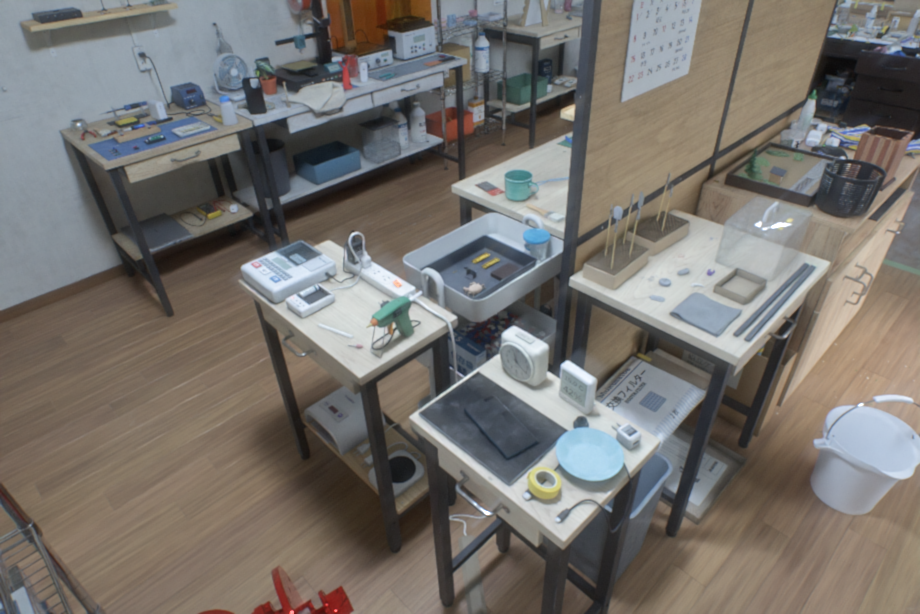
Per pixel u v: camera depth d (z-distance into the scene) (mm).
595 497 999
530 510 983
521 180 1924
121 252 2840
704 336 1324
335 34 3237
